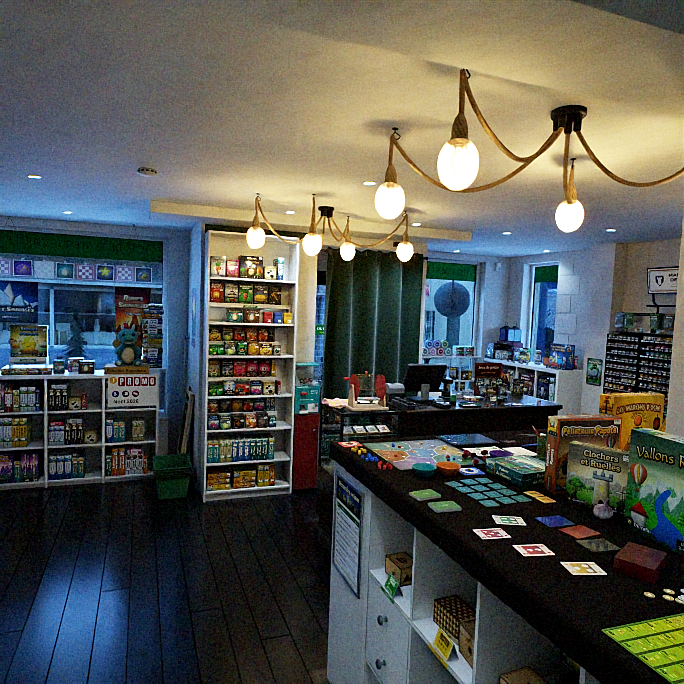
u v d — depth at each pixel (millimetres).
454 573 1782
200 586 3284
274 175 3245
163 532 4030
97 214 5012
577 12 1207
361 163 2903
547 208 3944
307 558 3706
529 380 6505
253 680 2482
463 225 4863
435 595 1762
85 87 1995
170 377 6003
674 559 1371
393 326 5373
